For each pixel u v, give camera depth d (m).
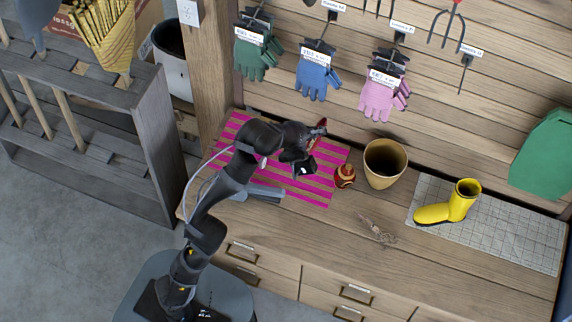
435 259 2.111
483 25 1.605
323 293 2.382
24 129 2.750
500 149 2.009
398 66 1.753
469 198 1.992
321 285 2.316
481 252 2.124
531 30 1.546
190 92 2.910
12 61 2.138
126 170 2.660
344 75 2.010
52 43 2.178
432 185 2.246
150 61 3.012
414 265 2.100
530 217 2.190
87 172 2.653
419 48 1.777
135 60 2.140
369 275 2.081
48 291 2.672
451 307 2.028
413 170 2.275
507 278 2.078
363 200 2.214
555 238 2.150
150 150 2.259
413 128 2.102
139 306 2.344
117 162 2.952
